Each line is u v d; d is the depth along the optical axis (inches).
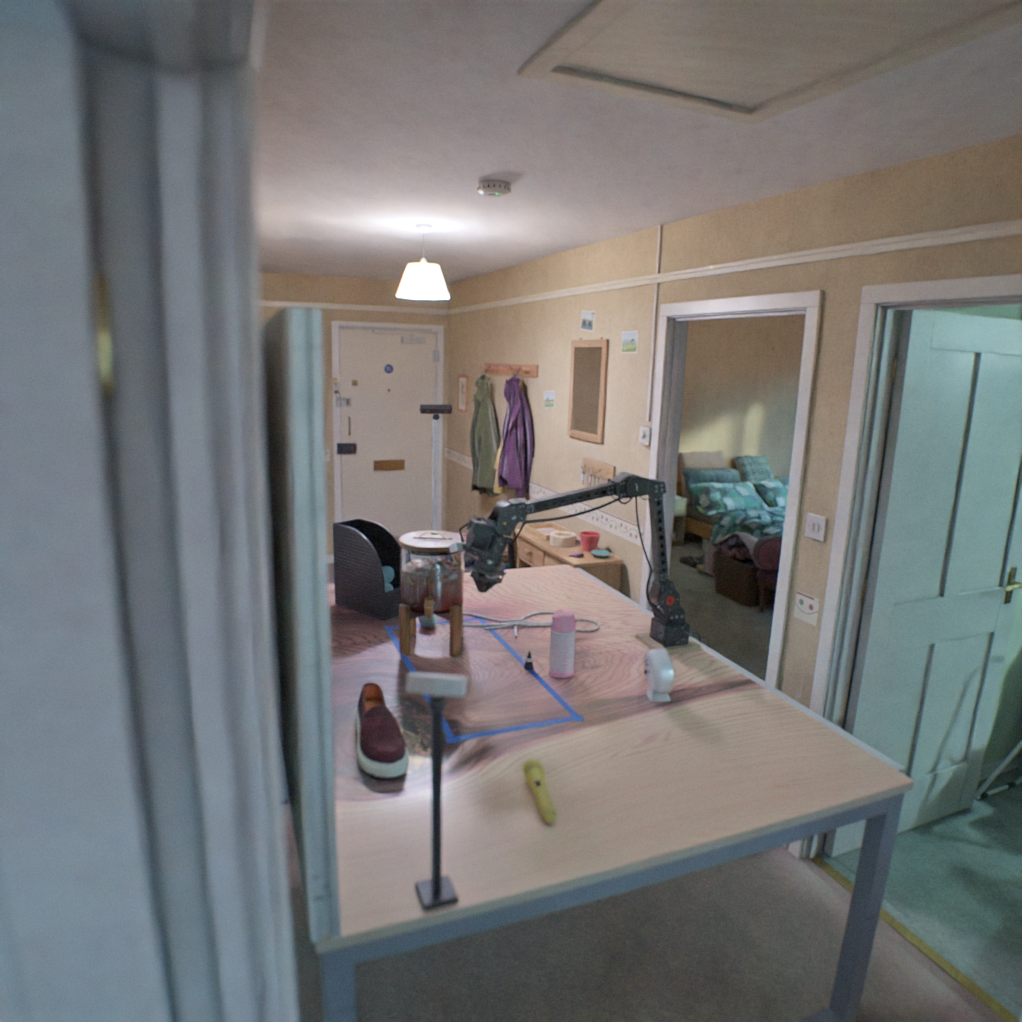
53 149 17.71
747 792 58.62
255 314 22.32
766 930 88.45
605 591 110.20
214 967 26.10
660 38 52.83
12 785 20.46
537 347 177.86
